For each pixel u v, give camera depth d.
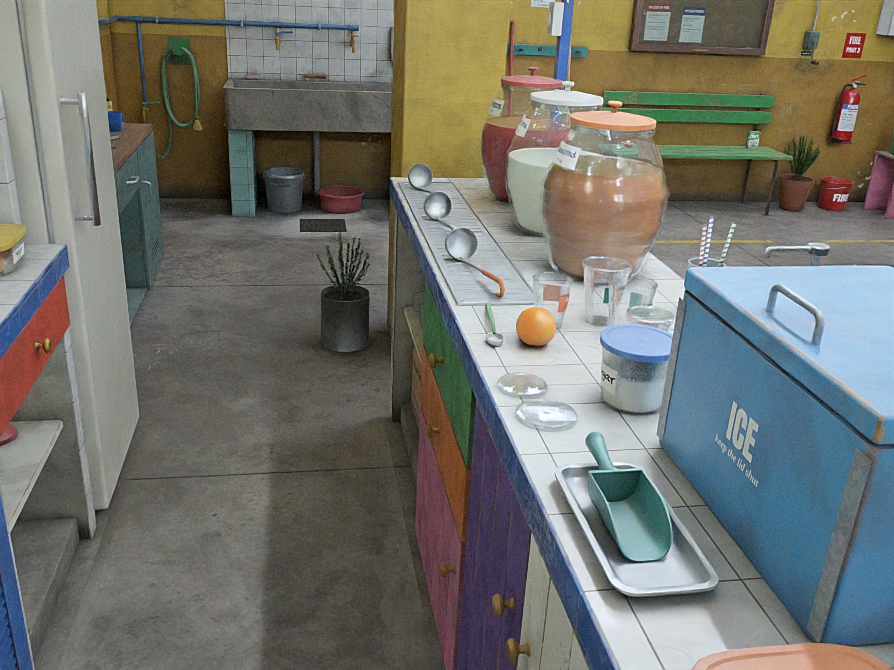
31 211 2.158
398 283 2.967
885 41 6.427
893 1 6.197
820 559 0.891
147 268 4.037
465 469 1.657
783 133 6.586
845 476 0.847
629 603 0.957
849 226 6.188
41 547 2.295
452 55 3.237
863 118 6.646
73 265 2.229
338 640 2.139
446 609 1.916
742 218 6.256
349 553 2.459
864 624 0.896
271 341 3.816
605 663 0.894
